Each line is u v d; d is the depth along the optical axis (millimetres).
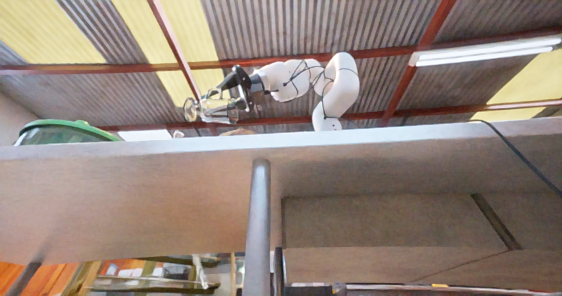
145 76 2758
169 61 2600
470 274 708
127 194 550
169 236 812
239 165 458
